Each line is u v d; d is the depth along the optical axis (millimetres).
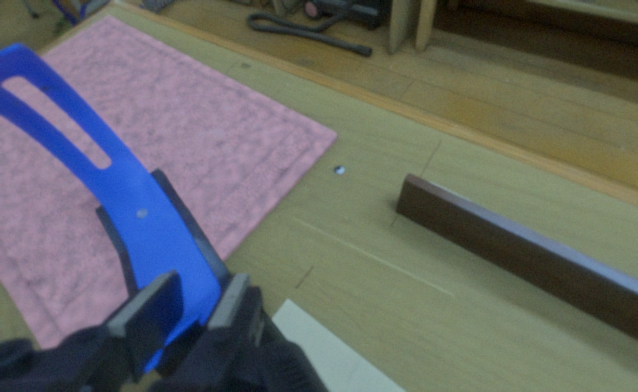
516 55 1407
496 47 1448
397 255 198
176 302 133
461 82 1365
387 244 203
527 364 162
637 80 1256
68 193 251
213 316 104
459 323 175
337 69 1503
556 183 210
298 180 234
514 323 172
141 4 1890
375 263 197
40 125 185
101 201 215
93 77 325
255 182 234
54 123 296
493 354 166
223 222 221
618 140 1132
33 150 281
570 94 1261
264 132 258
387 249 201
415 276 190
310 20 1730
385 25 1629
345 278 195
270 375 79
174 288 131
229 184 236
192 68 313
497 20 1542
